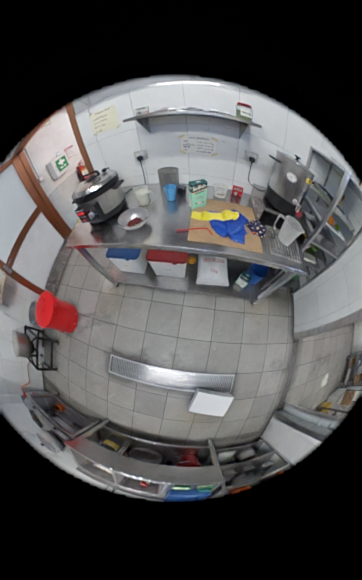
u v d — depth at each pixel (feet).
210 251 2.121
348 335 2.828
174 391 3.679
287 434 1.087
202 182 1.917
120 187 2.242
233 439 2.557
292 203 1.506
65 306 4.092
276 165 1.172
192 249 2.160
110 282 4.632
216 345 4.111
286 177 1.162
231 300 4.553
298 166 0.761
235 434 2.678
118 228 2.417
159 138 1.643
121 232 2.371
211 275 4.012
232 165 2.057
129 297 4.824
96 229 2.486
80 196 1.745
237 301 4.526
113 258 3.653
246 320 4.288
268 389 3.302
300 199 1.222
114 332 4.434
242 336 4.127
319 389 2.405
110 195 2.090
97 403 3.462
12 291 2.620
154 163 2.346
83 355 4.162
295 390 2.957
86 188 1.711
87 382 3.781
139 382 3.827
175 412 3.378
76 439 1.089
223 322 4.336
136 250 3.591
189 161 2.217
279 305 4.331
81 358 4.120
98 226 2.511
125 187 2.993
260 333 4.088
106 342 4.324
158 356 4.113
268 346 3.896
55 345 4.289
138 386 3.776
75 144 2.632
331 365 2.703
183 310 4.557
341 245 1.463
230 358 3.924
